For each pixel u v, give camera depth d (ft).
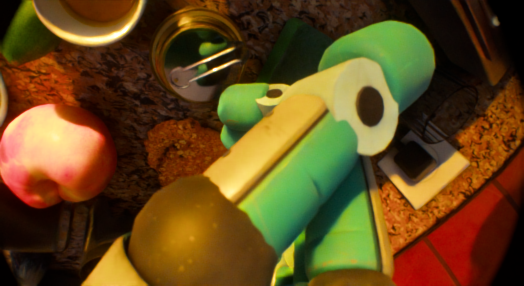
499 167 0.722
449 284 0.775
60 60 0.576
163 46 0.502
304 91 0.172
